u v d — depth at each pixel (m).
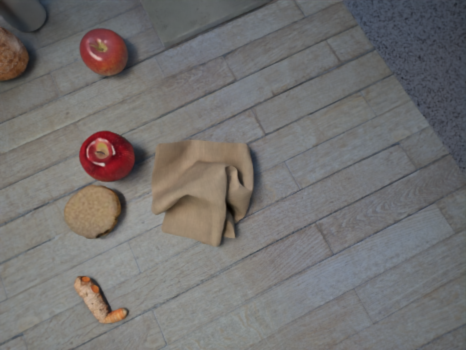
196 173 0.475
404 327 0.469
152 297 0.486
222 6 0.587
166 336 0.473
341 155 0.532
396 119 0.545
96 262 0.499
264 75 0.569
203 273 0.492
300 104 0.555
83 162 0.459
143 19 0.601
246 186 0.475
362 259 0.492
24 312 0.484
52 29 0.600
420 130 0.539
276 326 0.473
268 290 0.485
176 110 0.557
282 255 0.496
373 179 0.521
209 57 0.580
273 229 0.505
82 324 0.479
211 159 0.532
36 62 0.584
